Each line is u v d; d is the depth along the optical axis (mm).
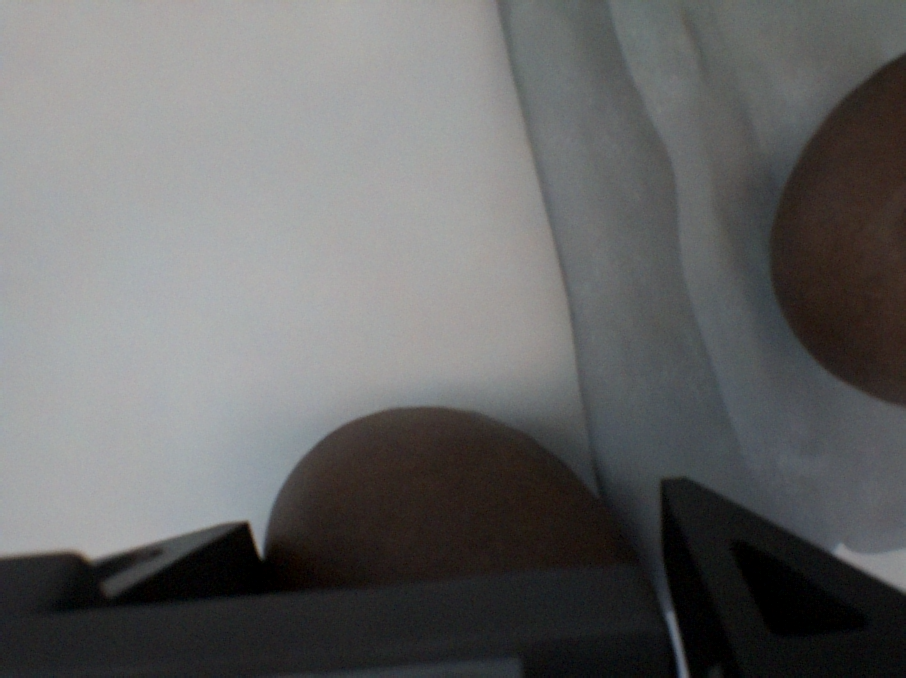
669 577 116
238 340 164
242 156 164
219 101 165
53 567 72
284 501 120
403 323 159
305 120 163
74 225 169
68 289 169
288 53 163
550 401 155
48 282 170
